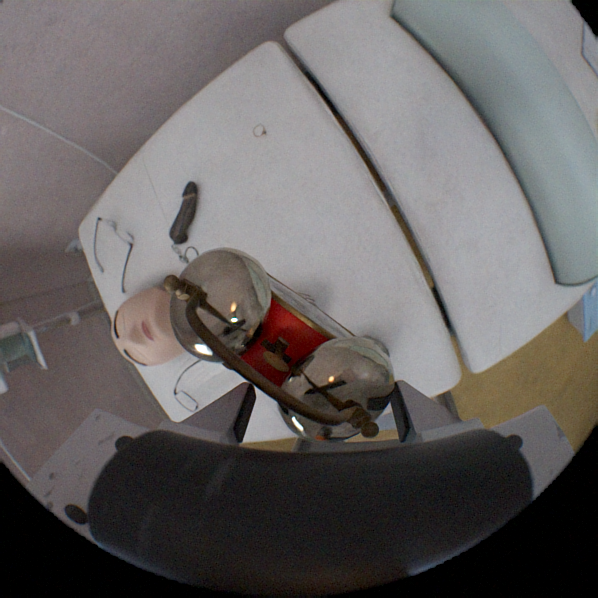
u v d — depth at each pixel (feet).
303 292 1.227
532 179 0.773
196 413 0.256
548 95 0.576
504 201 0.913
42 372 2.727
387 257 1.110
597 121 0.592
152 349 1.207
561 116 0.563
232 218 1.323
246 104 1.251
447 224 1.015
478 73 0.764
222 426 0.238
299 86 1.167
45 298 3.528
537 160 0.711
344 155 1.135
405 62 0.993
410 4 0.803
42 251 2.485
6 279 2.231
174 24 1.189
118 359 4.403
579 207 0.591
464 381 2.811
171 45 1.343
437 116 0.981
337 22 1.064
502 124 0.798
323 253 1.197
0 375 0.963
